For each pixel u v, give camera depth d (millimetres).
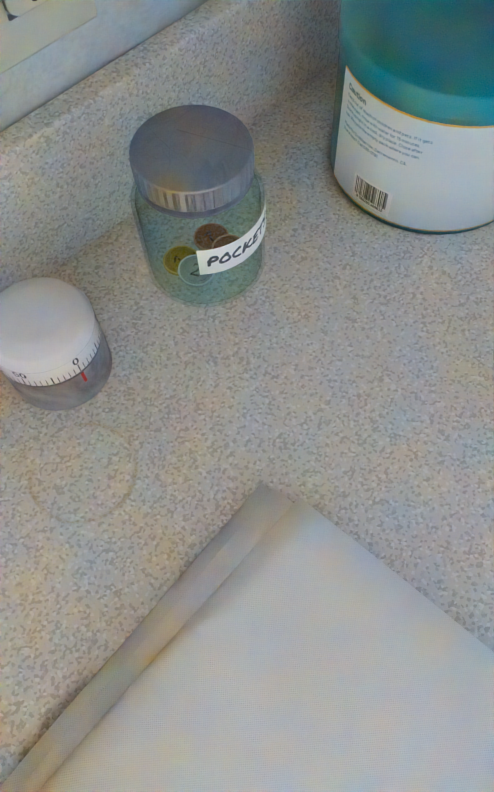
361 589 344
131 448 395
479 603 353
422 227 456
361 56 379
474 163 403
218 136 368
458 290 443
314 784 306
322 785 306
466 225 455
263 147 504
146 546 369
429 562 363
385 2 396
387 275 449
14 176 379
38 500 382
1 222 393
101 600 356
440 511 376
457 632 334
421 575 360
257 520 365
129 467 390
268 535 359
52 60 373
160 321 435
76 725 320
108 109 398
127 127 419
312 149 503
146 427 401
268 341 427
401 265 453
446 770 307
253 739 314
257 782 306
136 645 340
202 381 415
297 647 332
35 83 374
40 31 350
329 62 536
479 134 383
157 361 422
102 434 400
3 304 368
